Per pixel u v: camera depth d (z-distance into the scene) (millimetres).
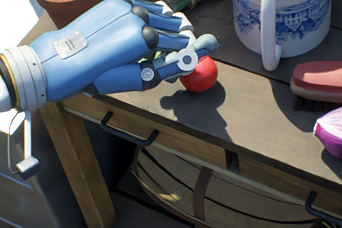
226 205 1698
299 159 1089
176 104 1177
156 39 1023
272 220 1675
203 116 1157
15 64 1000
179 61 1032
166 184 1711
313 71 1097
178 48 1058
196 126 1147
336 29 1229
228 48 1233
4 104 1001
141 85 1034
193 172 1744
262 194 1703
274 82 1179
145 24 1034
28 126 1010
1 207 1808
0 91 1001
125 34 1018
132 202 1758
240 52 1225
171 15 1078
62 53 1025
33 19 1596
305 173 1082
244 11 1164
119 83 1026
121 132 1277
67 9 1196
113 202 1764
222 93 1179
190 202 1697
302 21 1149
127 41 1013
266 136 1120
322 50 1206
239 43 1237
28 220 1778
